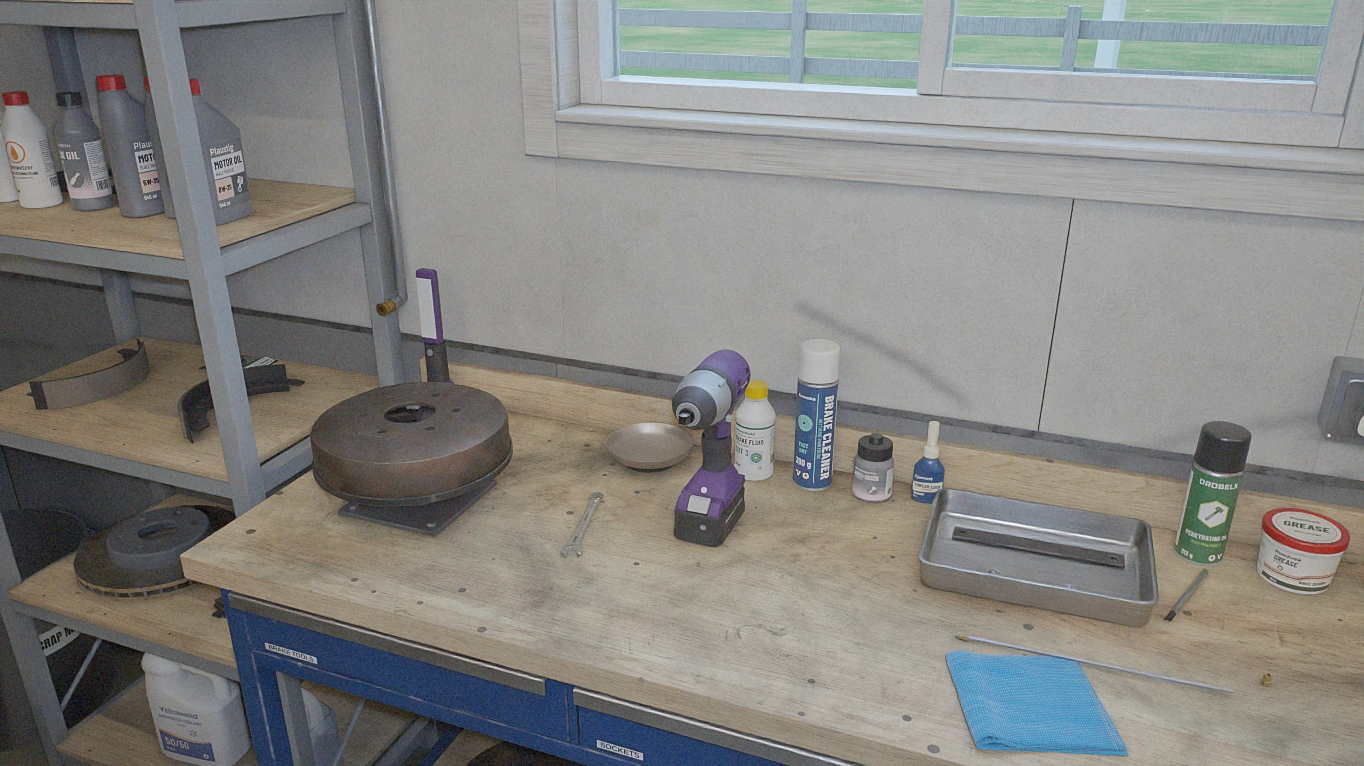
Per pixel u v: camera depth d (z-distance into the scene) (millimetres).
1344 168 1299
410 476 1475
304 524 1585
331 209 1831
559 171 1747
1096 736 1150
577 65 1731
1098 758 1130
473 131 1781
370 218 1879
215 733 2137
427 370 1904
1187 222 1414
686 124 1604
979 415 1629
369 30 1746
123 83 1650
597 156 1695
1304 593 1410
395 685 1479
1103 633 1333
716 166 1624
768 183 1617
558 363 1895
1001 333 1567
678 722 1252
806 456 1657
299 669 1550
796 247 1639
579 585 1434
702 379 1433
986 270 1540
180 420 1797
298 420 1881
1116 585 1427
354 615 1410
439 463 1483
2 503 2673
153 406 1939
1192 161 1360
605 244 1766
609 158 1688
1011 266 1524
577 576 1454
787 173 1585
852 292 1632
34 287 2367
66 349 2407
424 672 1445
